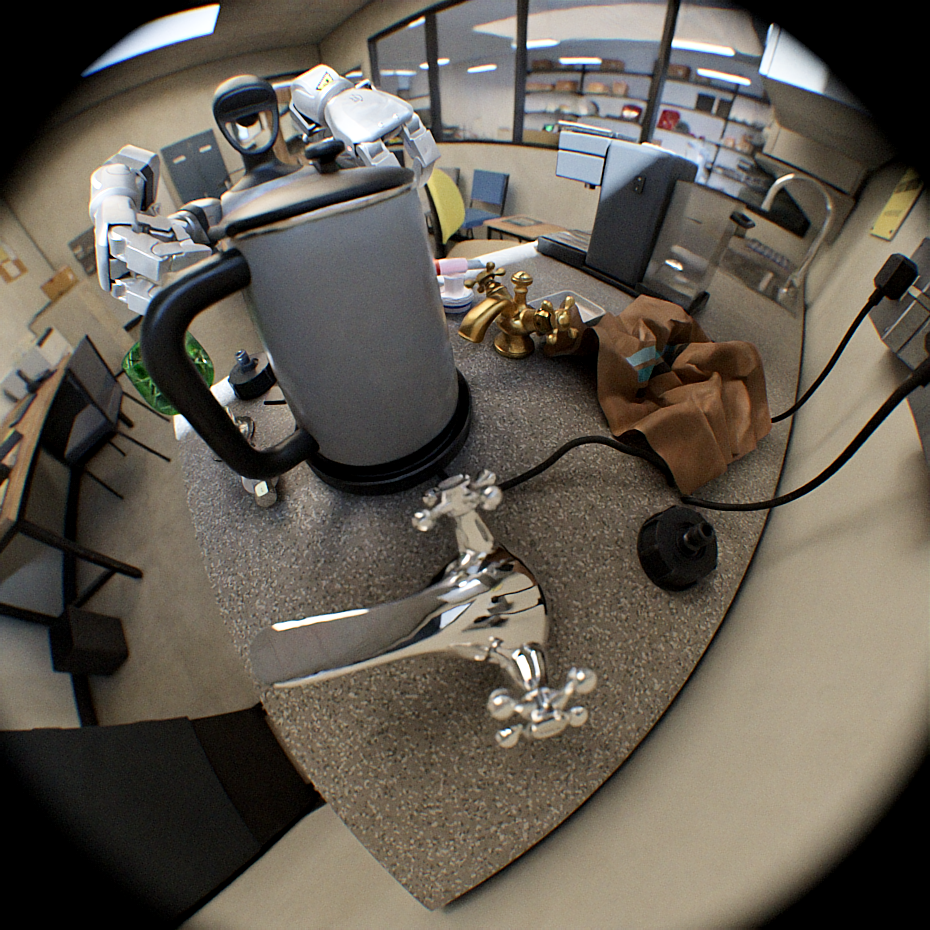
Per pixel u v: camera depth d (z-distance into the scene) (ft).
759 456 0.901
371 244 0.403
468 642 0.468
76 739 0.703
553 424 0.986
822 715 0.213
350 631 0.424
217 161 6.227
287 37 3.991
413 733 0.553
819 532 0.511
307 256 0.374
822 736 0.188
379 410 0.657
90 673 2.240
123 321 8.305
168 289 0.299
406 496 0.867
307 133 0.709
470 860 0.381
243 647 0.641
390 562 0.770
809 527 0.566
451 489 0.585
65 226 4.214
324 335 0.488
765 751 0.257
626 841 0.301
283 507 0.856
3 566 1.841
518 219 6.089
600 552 0.763
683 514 0.715
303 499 0.869
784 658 0.377
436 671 0.630
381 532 0.813
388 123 0.632
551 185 5.506
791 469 0.859
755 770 0.243
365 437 0.707
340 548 0.790
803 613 0.408
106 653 2.431
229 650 3.059
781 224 2.656
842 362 0.781
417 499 0.861
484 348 1.198
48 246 4.098
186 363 0.380
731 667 0.507
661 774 0.404
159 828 0.730
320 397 0.603
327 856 0.845
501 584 0.557
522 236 5.664
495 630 0.495
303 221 0.330
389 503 0.857
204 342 6.894
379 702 0.591
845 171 0.999
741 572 0.692
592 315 1.324
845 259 1.140
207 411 0.450
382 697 0.597
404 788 0.482
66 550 2.219
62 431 3.984
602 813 0.413
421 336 0.599
